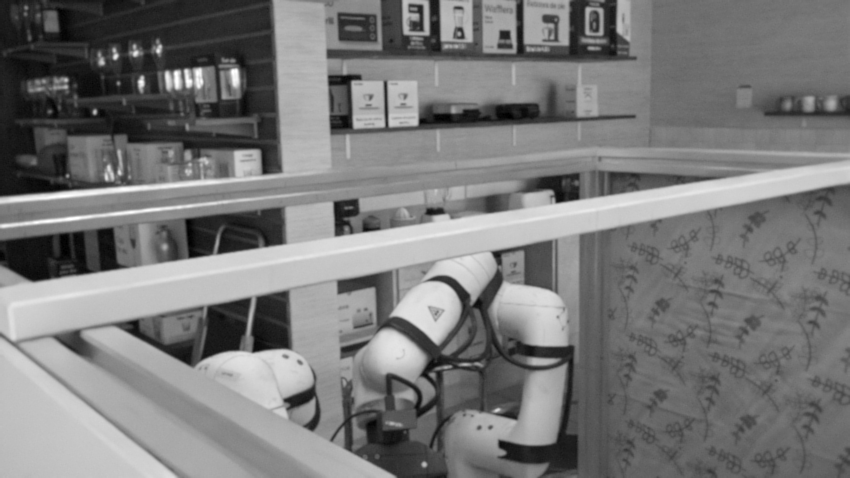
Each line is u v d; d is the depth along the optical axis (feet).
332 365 10.269
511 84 16.917
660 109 19.866
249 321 9.816
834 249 3.901
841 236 3.869
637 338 4.847
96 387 0.876
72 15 14.230
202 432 0.820
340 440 10.483
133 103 10.677
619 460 5.070
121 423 0.774
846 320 3.901
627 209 1.864
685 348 4.603
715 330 4.444
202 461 0.687
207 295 1.216
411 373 3.318
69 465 0.839
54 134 15.068
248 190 3.320
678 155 4.333
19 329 1.052
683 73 19.266
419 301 3.460
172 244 10.952
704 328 4.494
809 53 16.981
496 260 15.439
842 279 3.891
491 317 3.937
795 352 4.115
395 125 13.725
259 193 3.385
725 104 18.556
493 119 16.075
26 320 1.056
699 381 4.561
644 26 19.582
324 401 10.252
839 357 3.949
